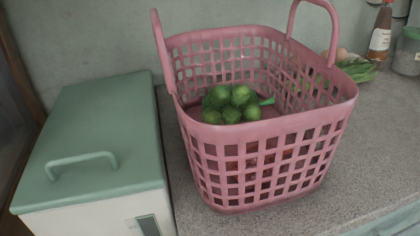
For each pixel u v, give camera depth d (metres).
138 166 0.341
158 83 0.698
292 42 0.447
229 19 0.648
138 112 0.449
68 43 0.572
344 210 0.351
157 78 0.689
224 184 0.309
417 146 0.445
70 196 0.301
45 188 0.312
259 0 0.638
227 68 0.727
